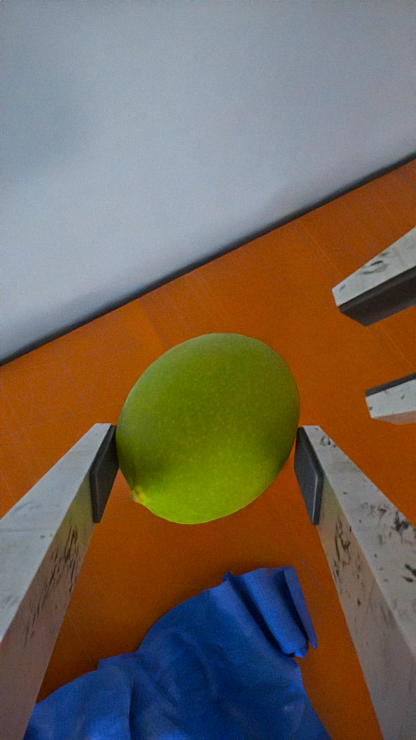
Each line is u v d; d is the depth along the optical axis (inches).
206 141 11.15
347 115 13.48
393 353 15.14
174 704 10.20
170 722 9.71
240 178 13.25
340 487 4.84
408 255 4.58
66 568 4.40
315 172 15.32
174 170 11.41
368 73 12.32
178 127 10.26
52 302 13.44
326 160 15.04
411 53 12.60
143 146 10.18
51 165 9.27
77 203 10.57
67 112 8.45
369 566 3.72
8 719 3.12
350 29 10.56
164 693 10.39
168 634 11.91
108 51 7.89
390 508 4.48
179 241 14.37
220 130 11.08
